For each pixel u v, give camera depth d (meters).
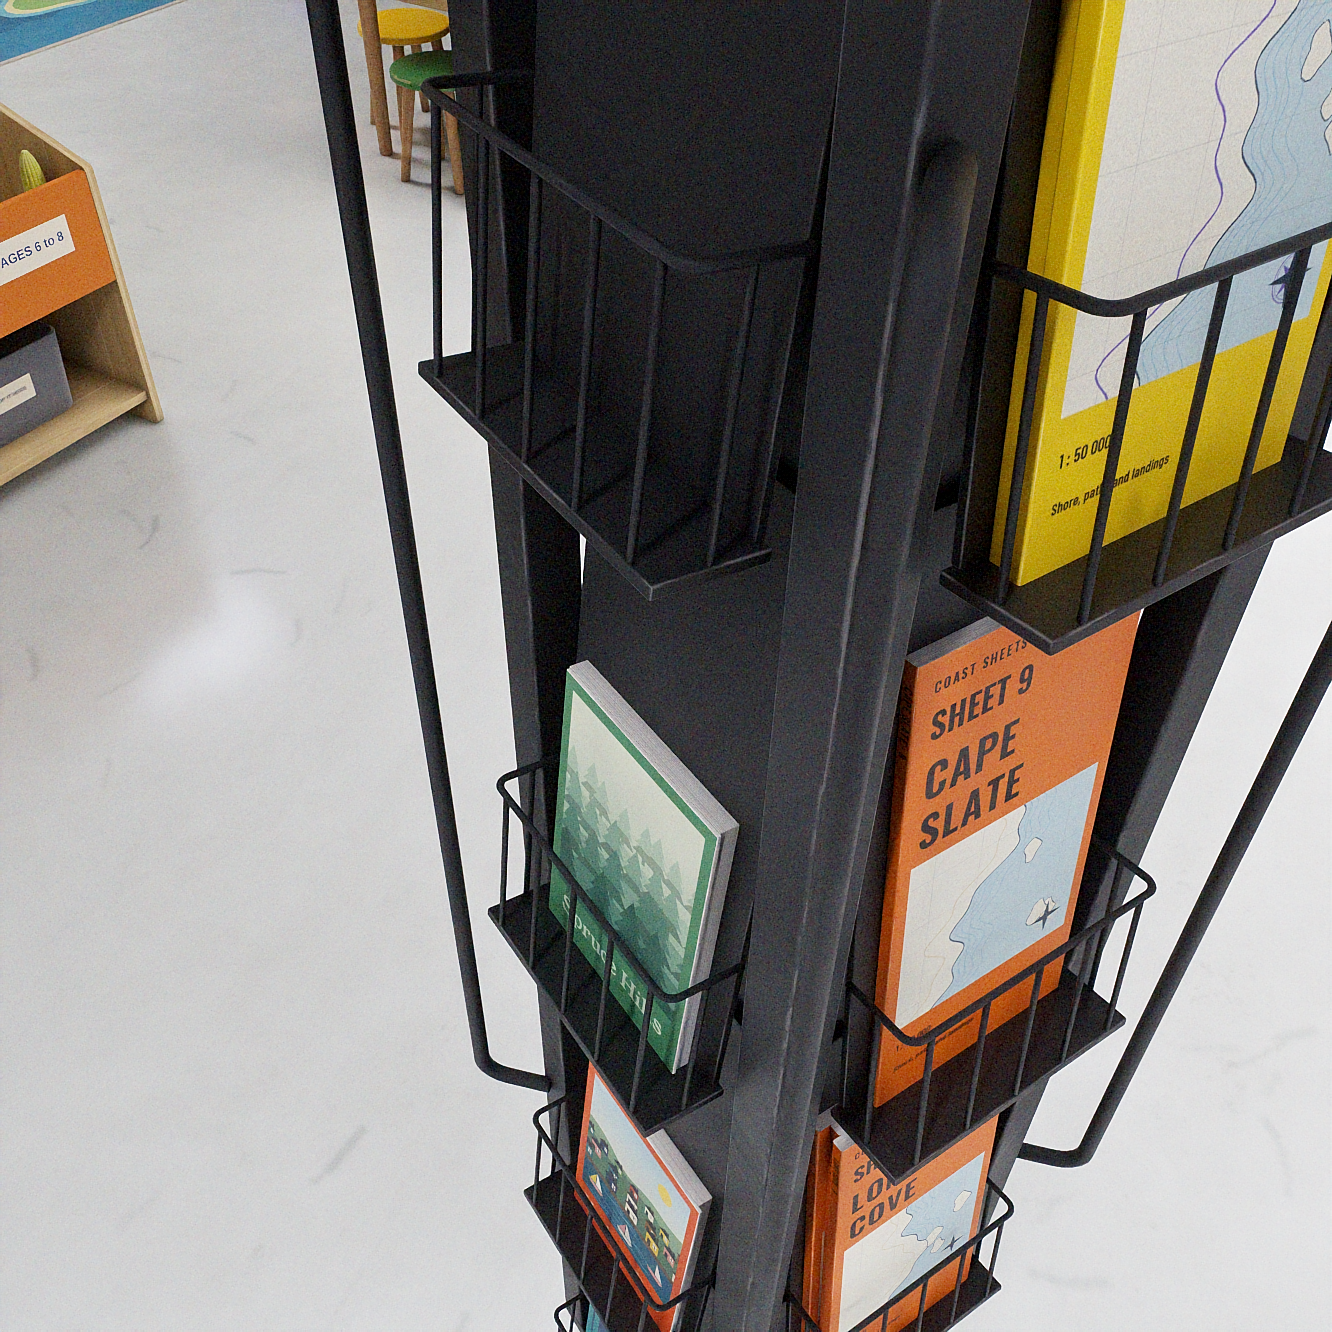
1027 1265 1.539
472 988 0.752
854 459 0.310
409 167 3.690
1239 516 0.349
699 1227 0.686
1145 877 0.533
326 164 3.797
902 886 0.471
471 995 0.756
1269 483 0.382
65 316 2.744
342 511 2.587
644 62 0.338
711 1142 0.653
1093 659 0.466
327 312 3.165
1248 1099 1.696
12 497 2.606
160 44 4.507
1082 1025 0.581
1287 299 0.313
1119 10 0.264
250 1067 1.710
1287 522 0.367
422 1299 1.502
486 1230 1.560
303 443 2.757
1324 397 0.345
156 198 3.615
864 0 0.252
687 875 0.497
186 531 2.534
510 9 0.381
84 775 2.075
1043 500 0.334
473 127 0.346
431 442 2.767
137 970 1.815
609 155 0.364
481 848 1.979
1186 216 0.309
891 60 0.252
